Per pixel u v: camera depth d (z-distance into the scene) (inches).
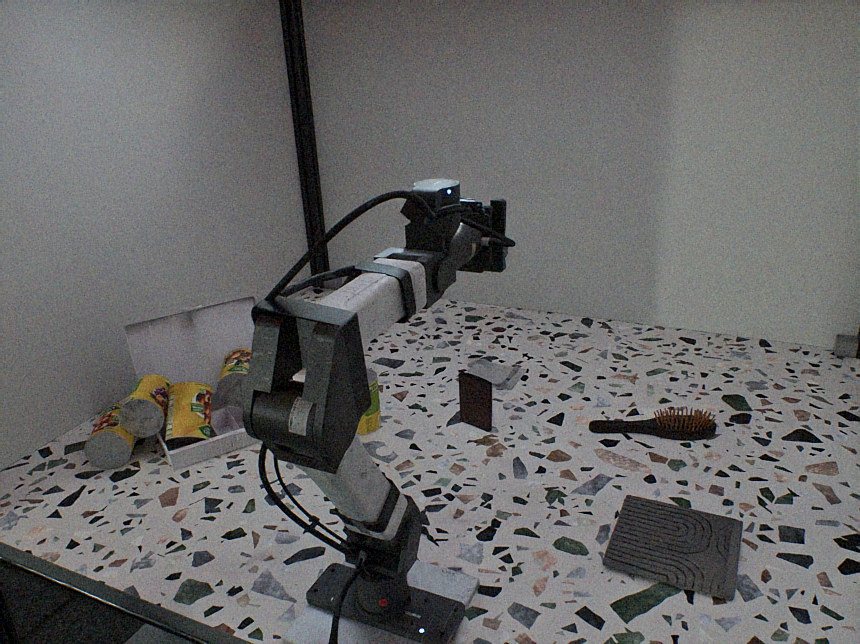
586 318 68.72
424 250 32.67
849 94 52.84
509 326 67.79
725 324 63.51
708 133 58.10
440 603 34.62
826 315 59.53
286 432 25.03
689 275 63.23
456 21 63.48
